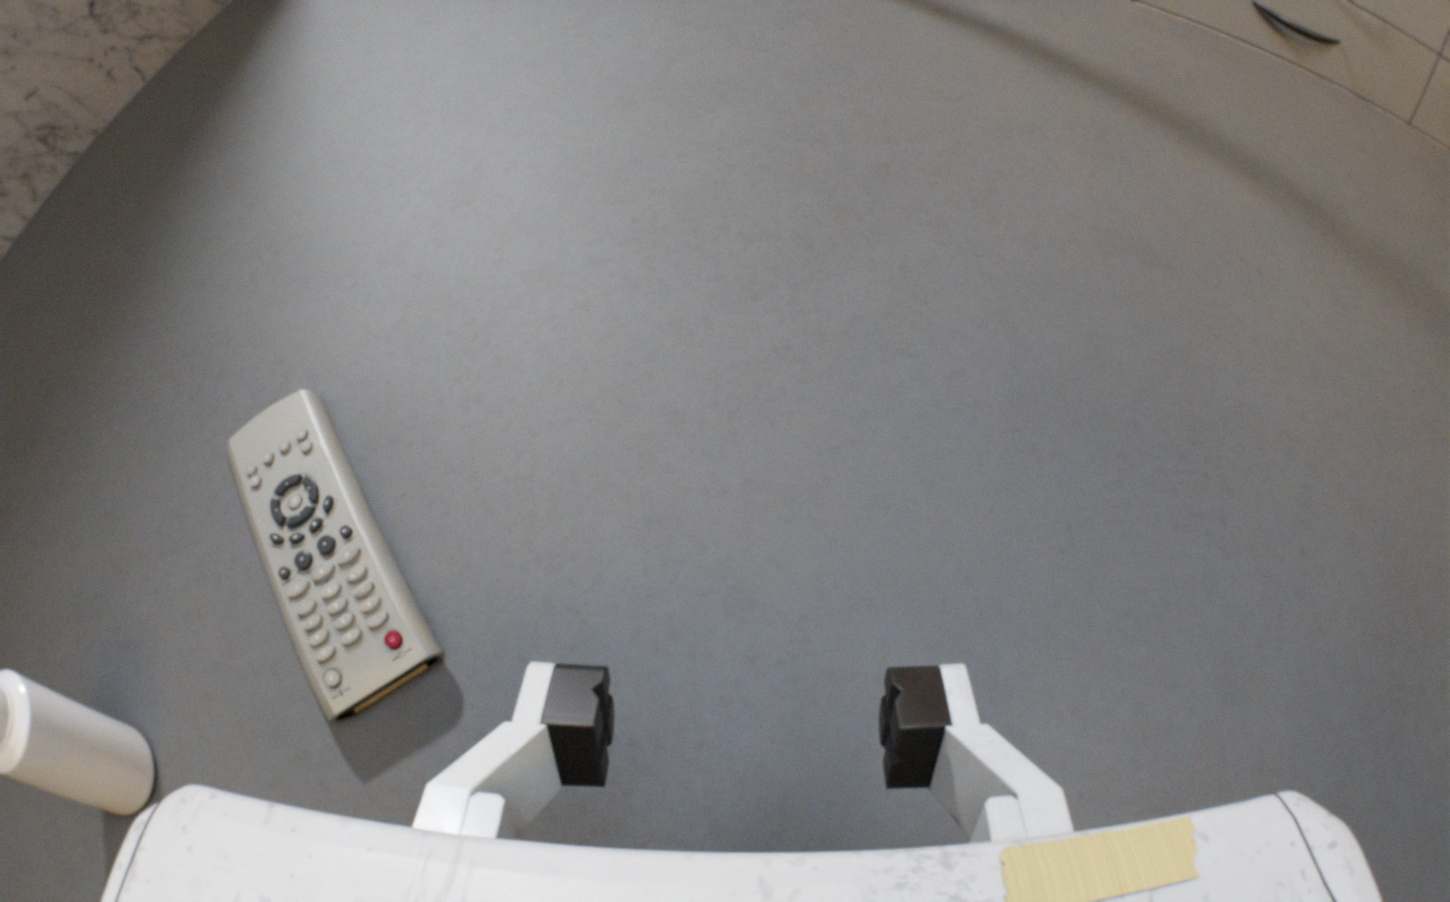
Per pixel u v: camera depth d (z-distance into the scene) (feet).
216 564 1.127
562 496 1.135
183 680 1.039
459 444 1.188
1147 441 1.101
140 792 0.916
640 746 0.968
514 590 1.075
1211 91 1.502
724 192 1.386
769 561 1.068
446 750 0.978
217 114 1.751
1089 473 1.086
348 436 1.214
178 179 1.632
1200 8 2.796
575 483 1.143
